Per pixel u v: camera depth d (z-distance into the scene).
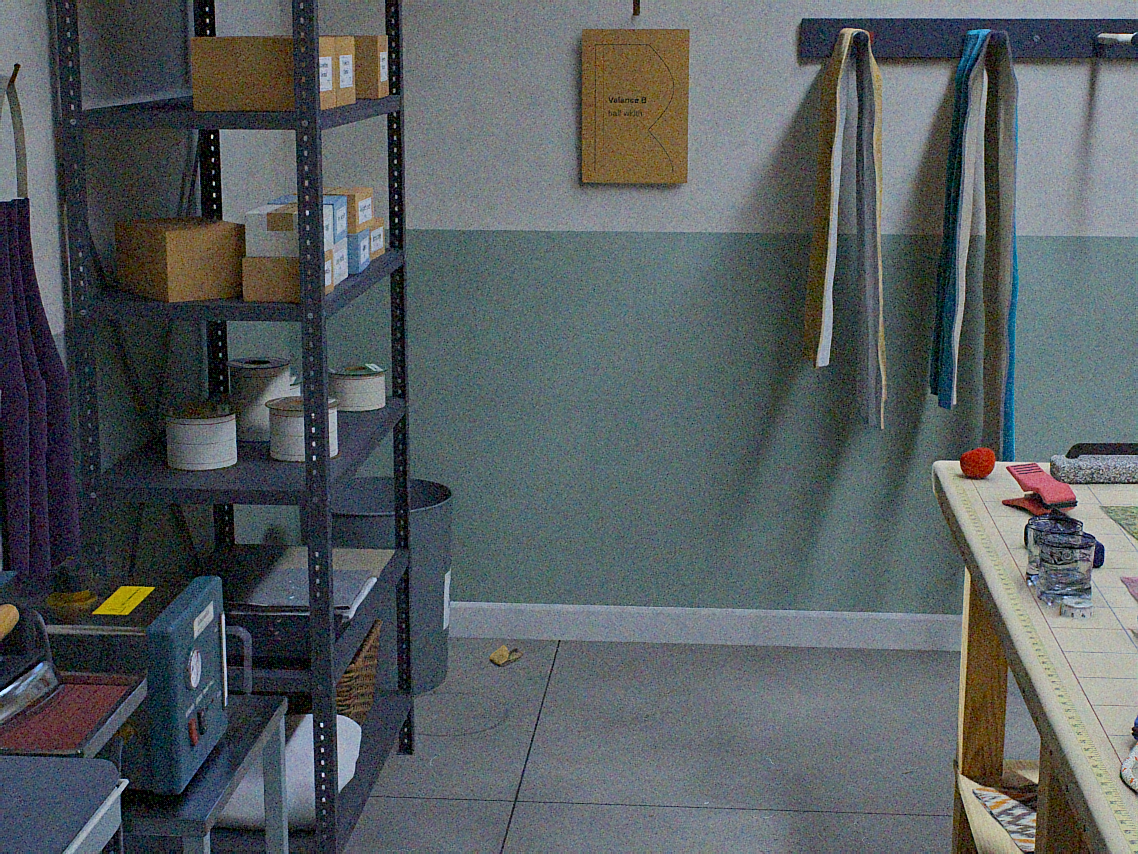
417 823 4.111
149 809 2.554
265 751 2.972
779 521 5.227
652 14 4.965
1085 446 3.460
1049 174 4.970
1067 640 2.569
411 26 5.021
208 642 2.696
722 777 4.365
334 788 3.582
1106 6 4.869
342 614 3.840
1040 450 5.127
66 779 2.039
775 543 5.241
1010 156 4.540
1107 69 4.902
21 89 3.213
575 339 5.164
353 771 3.896
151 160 3.945
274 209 3.483
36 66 3.280
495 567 5.320
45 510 3.154
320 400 3.422
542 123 5.048
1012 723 4.705
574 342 5.166
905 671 5.081
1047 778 2.670
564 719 4.726
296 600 3.905
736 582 5.273
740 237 5.070
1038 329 5.058
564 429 5.220
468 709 4.794
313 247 3.364
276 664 3.582
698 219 5.069
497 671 5.075
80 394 3.456
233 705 2.943
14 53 3.178
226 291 3.491
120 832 2.504
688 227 5.075
